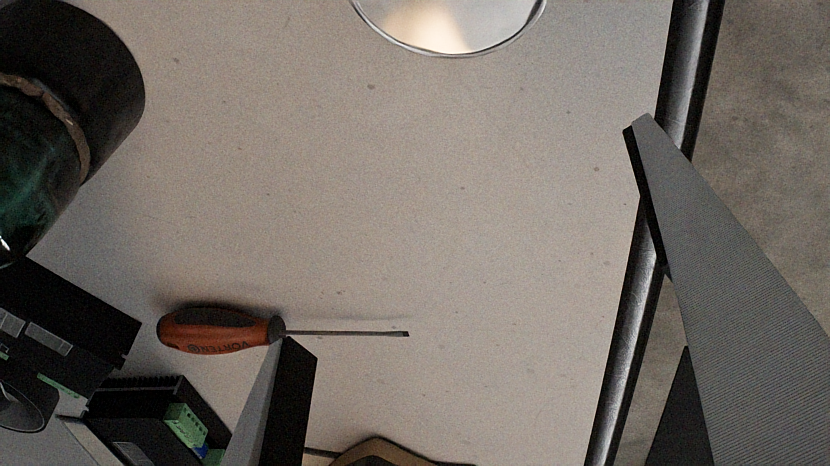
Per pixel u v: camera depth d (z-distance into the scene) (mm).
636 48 312
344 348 488
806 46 1144
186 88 366
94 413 551
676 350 1689
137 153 402
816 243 1411
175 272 466
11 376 559
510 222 391
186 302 485
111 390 557
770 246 1437
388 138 367
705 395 86
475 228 398
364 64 341
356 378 509
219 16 335
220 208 420
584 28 310
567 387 477
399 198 393
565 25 311
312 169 389
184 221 432
